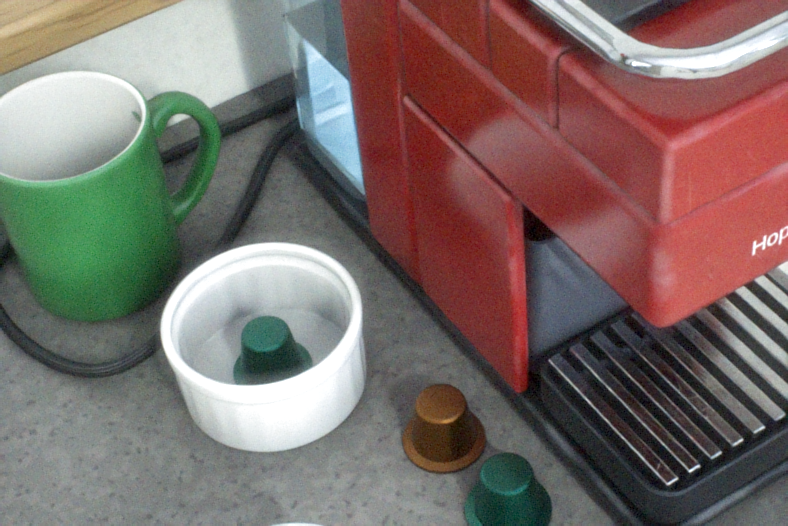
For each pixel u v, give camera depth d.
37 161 0.751
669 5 0.507
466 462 0.664
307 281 0.712
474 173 0.602
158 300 0.751
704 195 0.490
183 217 0.766
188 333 0.700
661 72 0.467
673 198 0.482
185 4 0.807
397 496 0.657
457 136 0.601
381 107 0.659
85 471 0.680
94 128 0.751
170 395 0.707
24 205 0.686
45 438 0.696
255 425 0.664
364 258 0.760
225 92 0.858
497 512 0.628
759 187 0.506
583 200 0.529
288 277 0.714
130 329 0.739
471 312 0.673
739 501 0.626
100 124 0.748
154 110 0.721
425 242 0.685
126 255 0.716
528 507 0.629
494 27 0.530
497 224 0.604
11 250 0.779
